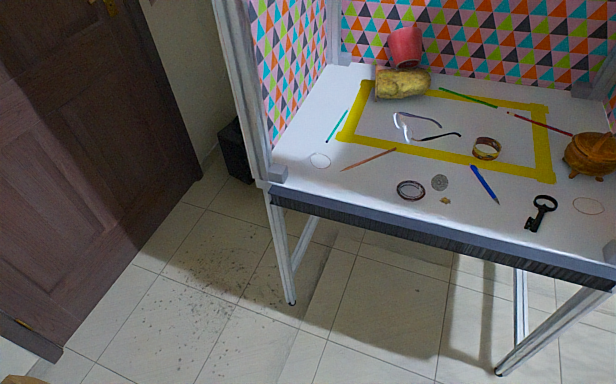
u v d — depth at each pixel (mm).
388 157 932
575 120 981
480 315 1388
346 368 1294
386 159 928
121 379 1321
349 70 1236
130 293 1557
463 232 765
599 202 787
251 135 807
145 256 1682
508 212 788
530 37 1013
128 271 1633
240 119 777
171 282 1580
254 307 1476
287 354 1342
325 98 1131
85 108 1254
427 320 1390
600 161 771
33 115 1093
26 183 1127
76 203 1316
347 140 988
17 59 1016
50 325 1331
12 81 1017
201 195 1921
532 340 1007
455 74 1168
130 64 1383
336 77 1211
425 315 1403
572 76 1044
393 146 959
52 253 1271
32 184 1145
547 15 961
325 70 1246
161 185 1727
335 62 1256
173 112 1660
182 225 1792
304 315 1439
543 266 715
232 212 1826
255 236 1717
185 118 1769
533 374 1237
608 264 689
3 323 1148
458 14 1039
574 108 1016
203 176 2018
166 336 1419
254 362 1330
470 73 1148
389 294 1473
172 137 1717
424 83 1037
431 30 1098
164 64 1547
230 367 1324
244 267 1607
